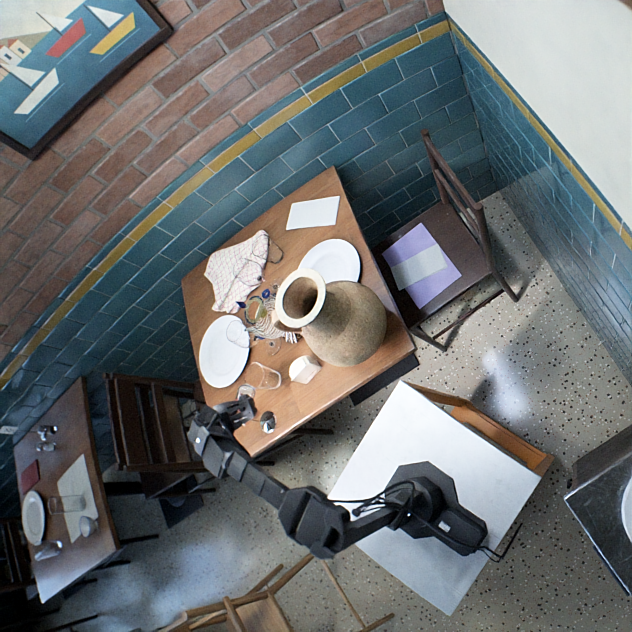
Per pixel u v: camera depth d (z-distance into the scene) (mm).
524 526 1640
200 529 1556
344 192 1273
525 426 1770
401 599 1522
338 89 1080
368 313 953
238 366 1072
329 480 1679
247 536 1568
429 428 1033
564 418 1781
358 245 1210
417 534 940
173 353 1431
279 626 999
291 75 935
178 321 1326
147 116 706
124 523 1514
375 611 1497
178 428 1290
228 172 1033
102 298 954
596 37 518
